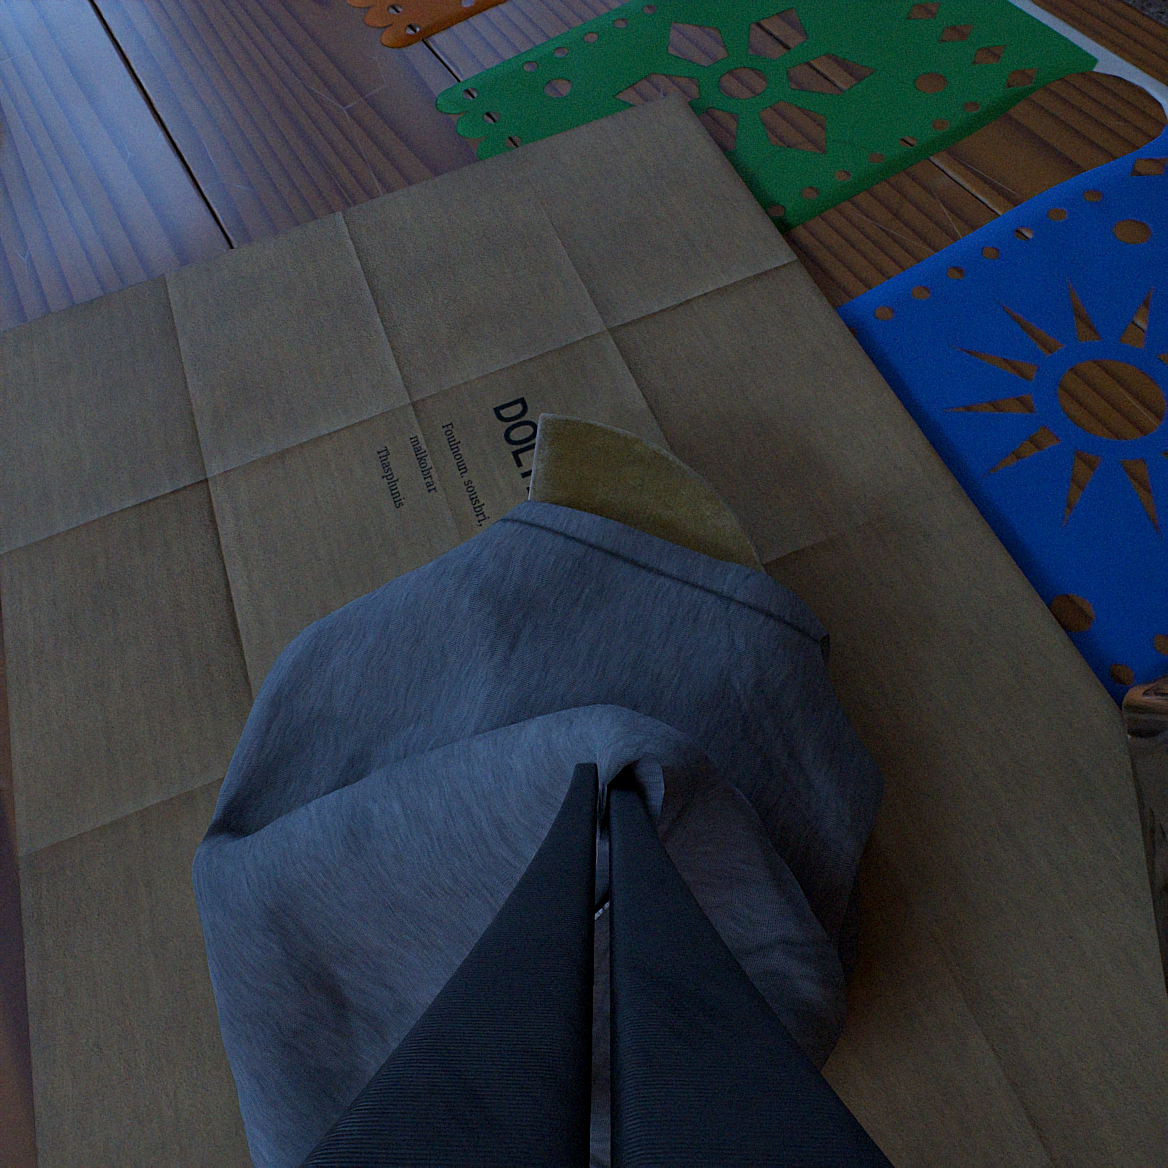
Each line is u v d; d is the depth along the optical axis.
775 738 0.174
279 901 0.169
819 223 0.279
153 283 0.293
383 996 0.170
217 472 0.255
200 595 0.236
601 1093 0.153
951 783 0.193
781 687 0.178
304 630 0.212
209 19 0.369
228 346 0.276
